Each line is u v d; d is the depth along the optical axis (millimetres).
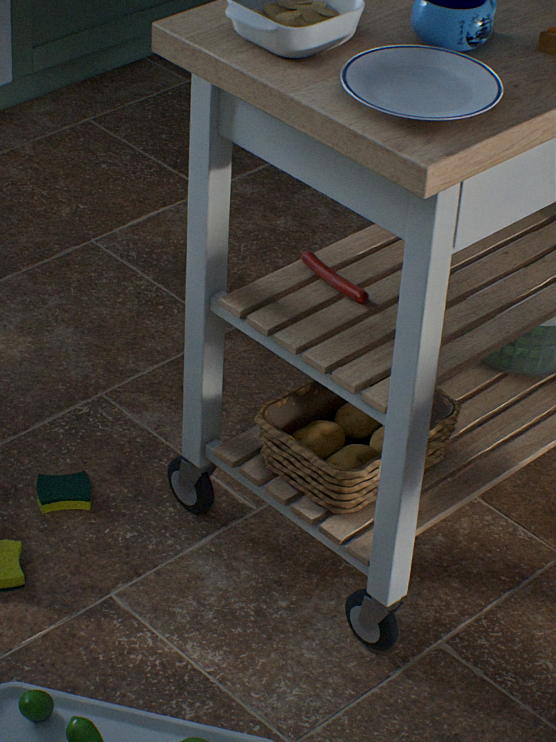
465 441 2734
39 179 3670
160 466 2931
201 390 2650
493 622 2668
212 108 2362
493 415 2810
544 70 2240
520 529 2846
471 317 2516
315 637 2625
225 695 2519
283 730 2470
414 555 2784
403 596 2706
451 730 2484
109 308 3297
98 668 2549
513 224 2731
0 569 2668
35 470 2905
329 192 2266
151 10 4010
